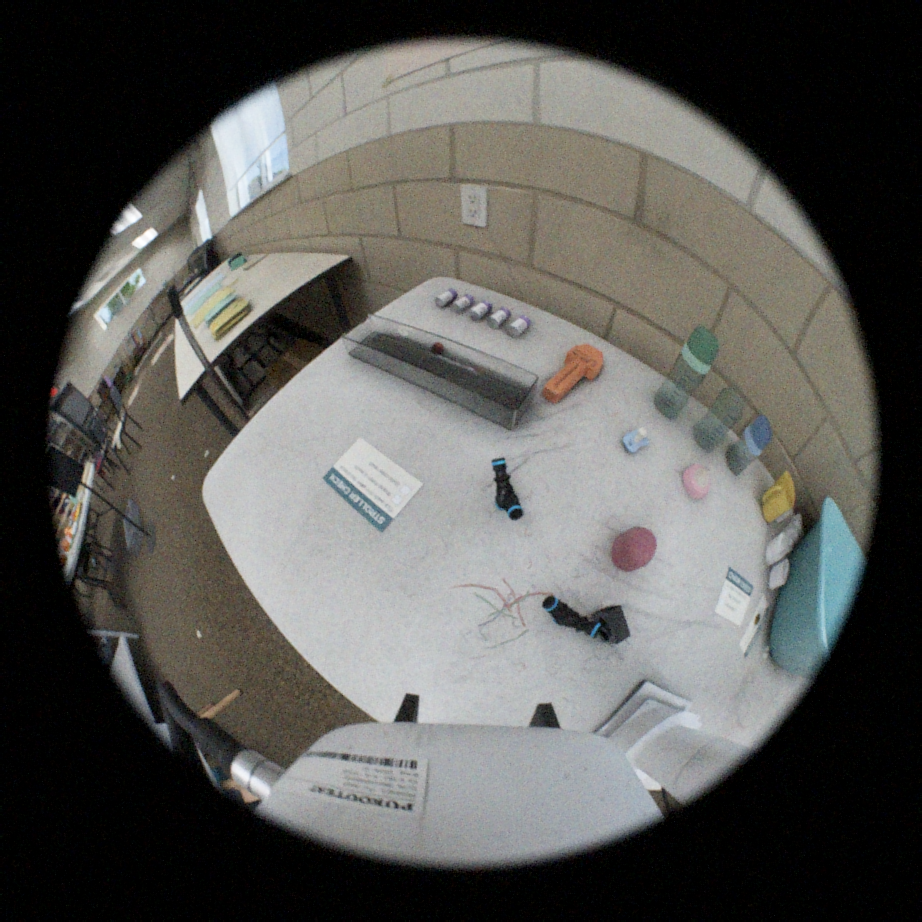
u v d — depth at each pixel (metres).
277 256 1.000
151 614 0.629
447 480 0.398
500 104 0.162
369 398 0.472
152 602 0.697
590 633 0.242
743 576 0.282
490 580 0.333
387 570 0.340
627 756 0.112
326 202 0.650
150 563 0.866
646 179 0.203
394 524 0.370
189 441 1.364
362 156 0.418
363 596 0.323
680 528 0.347
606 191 0.292
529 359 0.507
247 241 1.177
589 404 0.457
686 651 0.246
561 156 0.266
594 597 0.314
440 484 0.396
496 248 0.559
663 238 0.300
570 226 0.411
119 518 0.951
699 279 0.307
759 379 0.319
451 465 0.409
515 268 0.578
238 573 0.983
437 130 0.290
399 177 0.477
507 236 0.515
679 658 0.244
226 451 0.431
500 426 0.438
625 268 0.413
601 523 0.361
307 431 0.444
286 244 0.996
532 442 0.424
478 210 0.484
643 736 0.129
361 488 0.393
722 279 0.260
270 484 0.398
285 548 0.350
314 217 0.746
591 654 0.276
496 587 0.329
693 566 0.315
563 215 0.398
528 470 0.403
